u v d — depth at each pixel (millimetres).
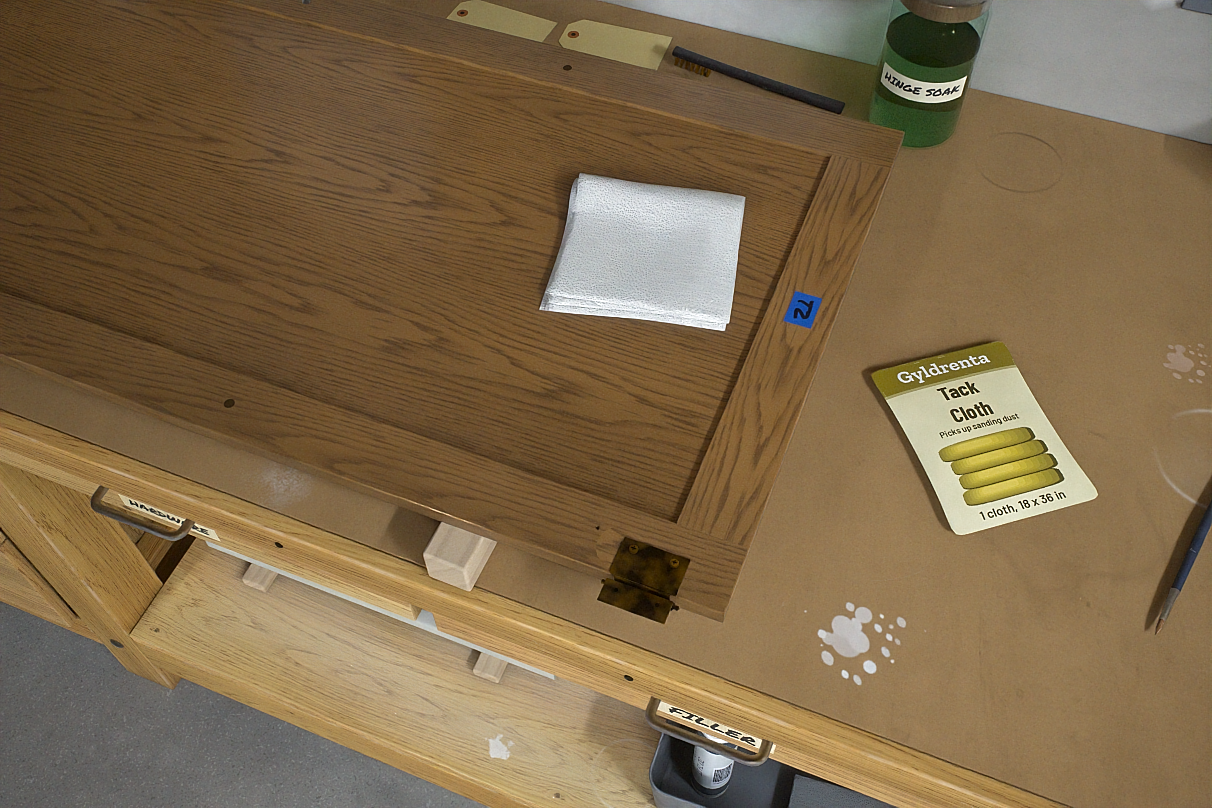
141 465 974
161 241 1055
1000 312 1057
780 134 1118
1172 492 943
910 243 1109
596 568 848
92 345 978
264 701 1619
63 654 1840
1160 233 1112
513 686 1579
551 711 1558
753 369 952
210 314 1003
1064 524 927
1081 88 1193
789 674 857
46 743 1755
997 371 1005
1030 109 1219
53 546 1423
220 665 1604
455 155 1116
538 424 929
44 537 1405
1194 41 1109
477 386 953
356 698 1573
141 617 1649
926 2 1053
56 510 1406
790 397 935
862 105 1227
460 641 1589
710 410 935
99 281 1028
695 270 1014
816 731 831
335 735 1612
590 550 856
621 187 1059
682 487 893
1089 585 895
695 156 1109
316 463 905
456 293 1012
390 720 1554
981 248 1104
